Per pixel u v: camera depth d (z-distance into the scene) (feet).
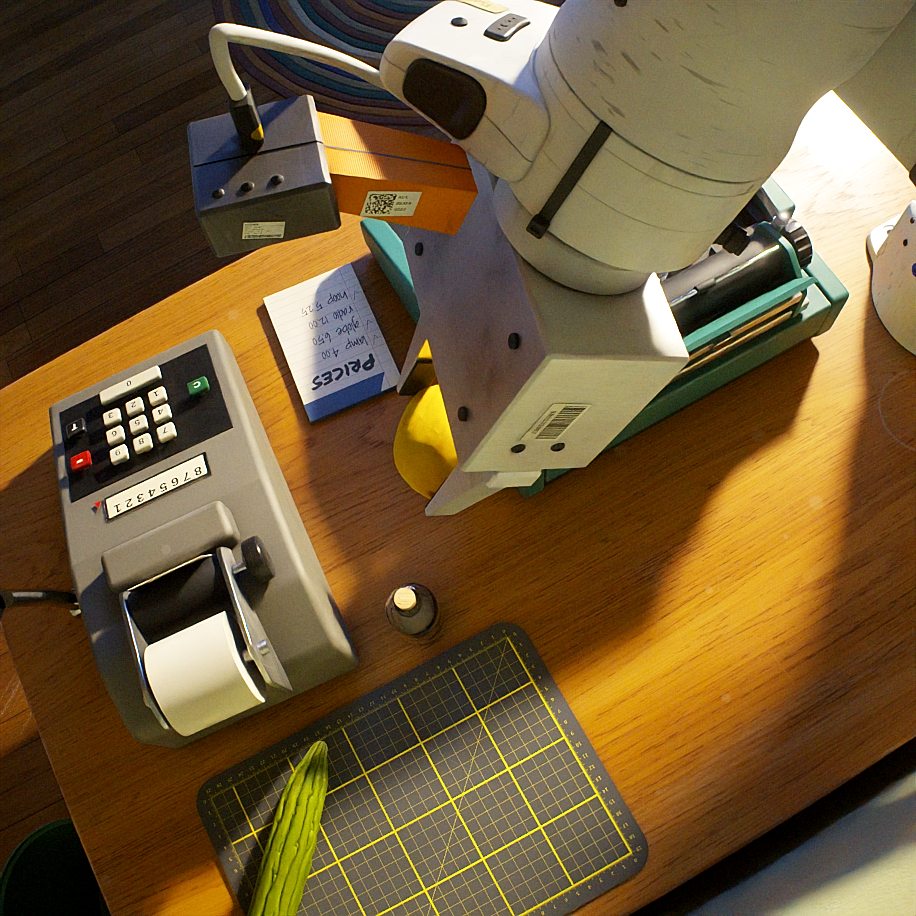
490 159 1.010
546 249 1.065
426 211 1.018
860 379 2.617
